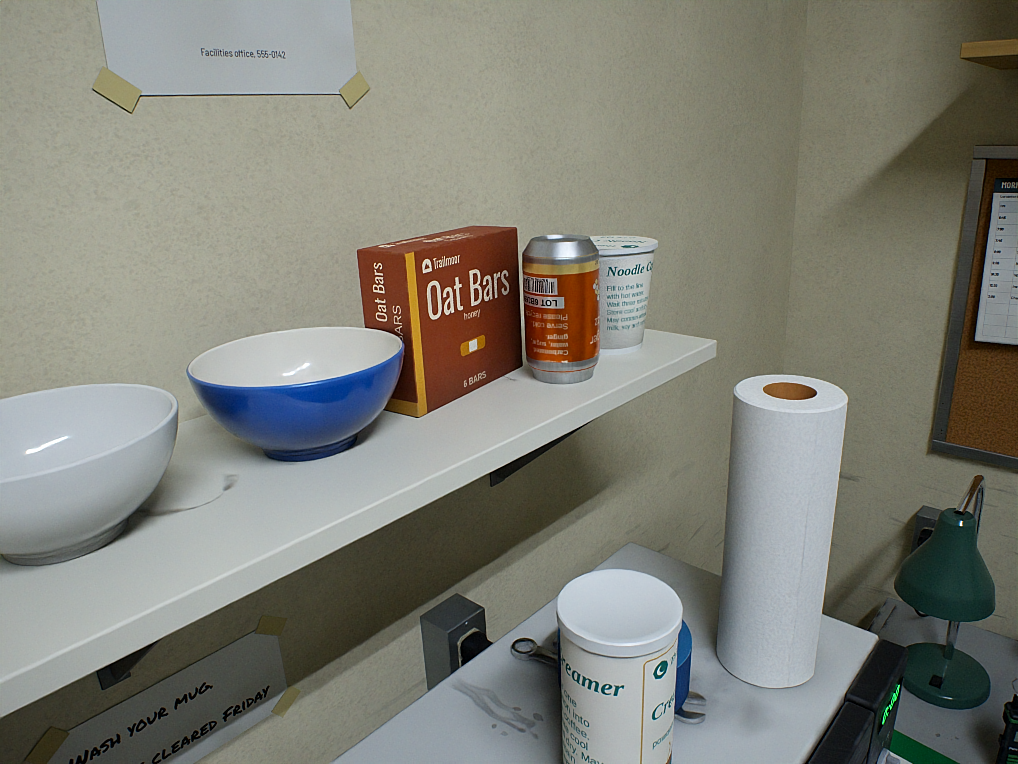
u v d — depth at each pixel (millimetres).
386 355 557
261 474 487
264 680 694
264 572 391
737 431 627
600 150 934
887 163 1305
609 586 530
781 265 1441
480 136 774
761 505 619
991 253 1204
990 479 1327
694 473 1318
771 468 604
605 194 960
